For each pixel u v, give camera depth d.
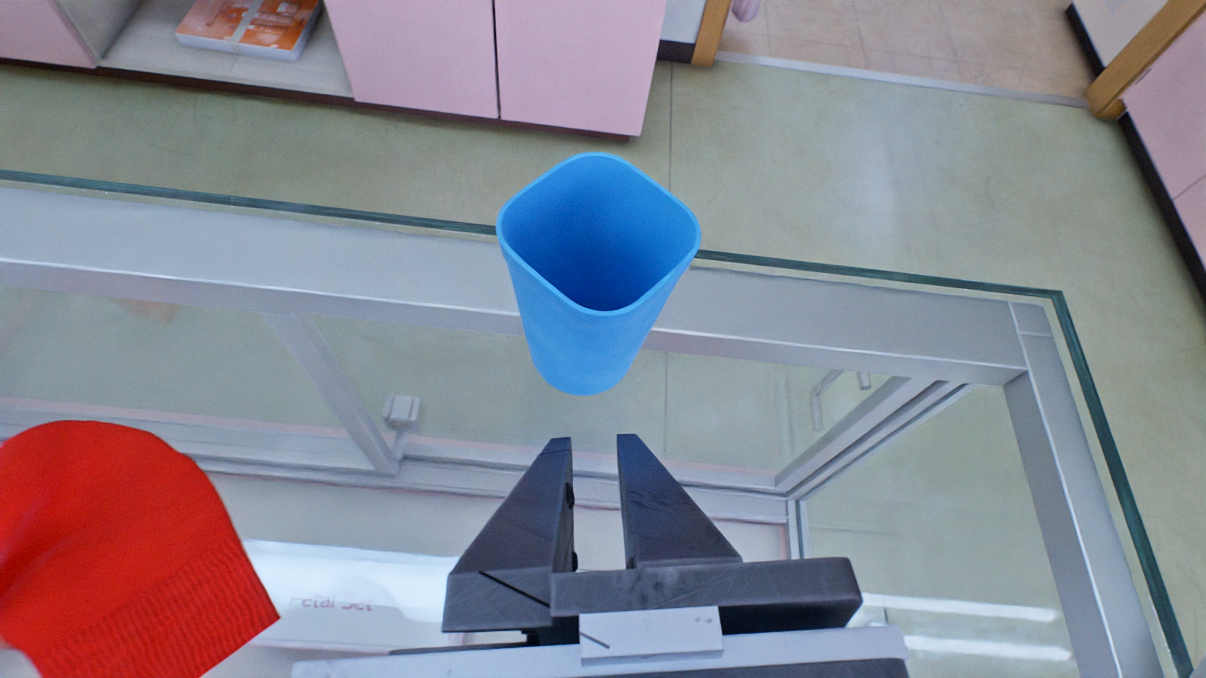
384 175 1.531
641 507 0.139
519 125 1.644
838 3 2.068
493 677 0.101
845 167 1.703
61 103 1.539
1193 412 1.433
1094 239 1.665
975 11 2.124
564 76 1.421
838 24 2.012
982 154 1.783
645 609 0.103
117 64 1.496
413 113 1.632
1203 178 1.566
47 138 1.484
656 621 0.101
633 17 1.285
